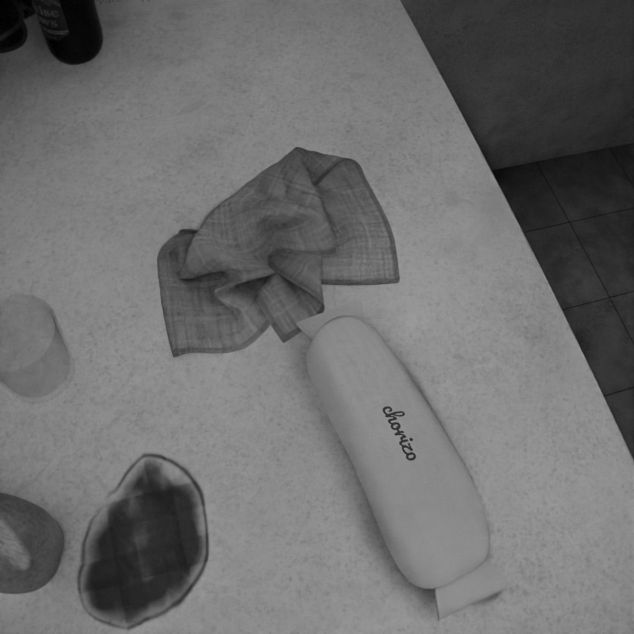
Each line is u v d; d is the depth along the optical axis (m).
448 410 0.563
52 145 0.685
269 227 0.627
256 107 0.712
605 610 0.492
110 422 0.553
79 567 0.500
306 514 0.522
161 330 0.591
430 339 0.592
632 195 1.628
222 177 0.669
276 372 0.576
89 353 0.580
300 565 0.505
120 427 0.551
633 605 0.493
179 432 0.550
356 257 0.618
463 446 0.549
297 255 0.602
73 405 0.558
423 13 1.195
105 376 0.571
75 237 0.634
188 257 0.594
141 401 0.562
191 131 0.695
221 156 0.681
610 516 0.524
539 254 1.542
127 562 0.503
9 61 0.742
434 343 0.591
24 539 0.464
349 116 0.708
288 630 0.484
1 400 0.559
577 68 1.418
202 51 0.750
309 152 0.673
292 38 0.762
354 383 0.515
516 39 1.305
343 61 0.746
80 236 0.634
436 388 0.572
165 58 0.744
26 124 0.698
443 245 0.637
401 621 0.488
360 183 0.667
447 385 0.573
